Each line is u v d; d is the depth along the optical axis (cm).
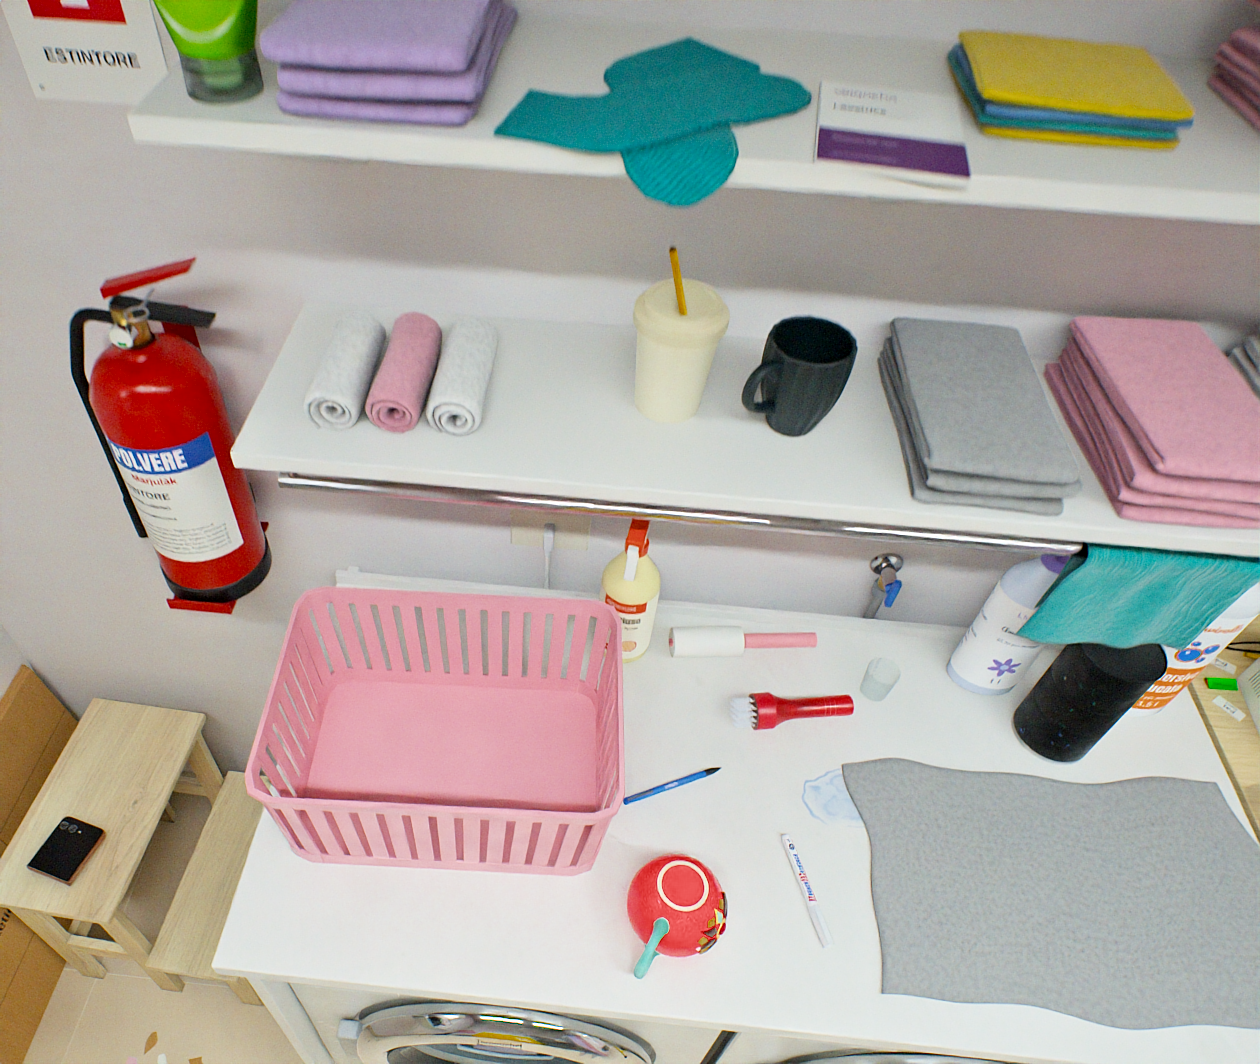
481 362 94.9
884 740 122.7
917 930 105.1
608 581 119.9
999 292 99.5
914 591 137.1
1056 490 85.2
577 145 63.6
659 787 116.0
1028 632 105.0
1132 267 95.9
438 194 97.2
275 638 162.7
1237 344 101.4
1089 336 95.7
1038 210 92.3
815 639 130.1
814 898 106.6
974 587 135.2
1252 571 94.3
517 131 64.6
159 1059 173.2
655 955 100.8
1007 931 105.4
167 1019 178.3
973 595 136.5
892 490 89.2
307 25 63.6
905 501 88.2
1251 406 87.9
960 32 75.0
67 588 157.4
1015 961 103.0
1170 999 100.7
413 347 95.3
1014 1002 100.0
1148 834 114.1
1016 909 107.2
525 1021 119.4
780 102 69.5
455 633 118.2
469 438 92.6
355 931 103.7
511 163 65.5
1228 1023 99.2
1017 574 114.1
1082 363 95.9
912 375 93.0
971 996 100.3
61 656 174.1
